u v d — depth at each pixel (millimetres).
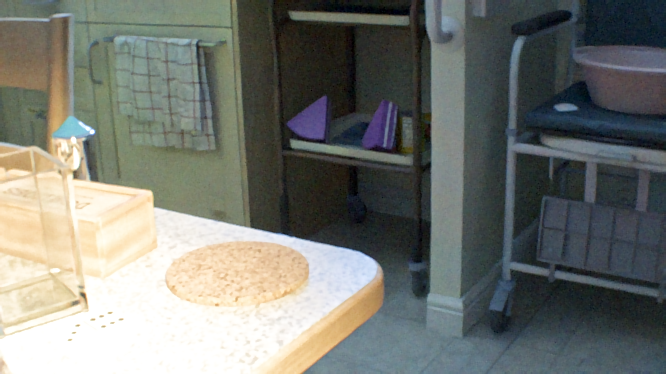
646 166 1698
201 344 486
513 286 1966
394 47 2587
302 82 2427
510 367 1820
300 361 494
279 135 2238
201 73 2207
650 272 1763
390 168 2089
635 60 1961
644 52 1958
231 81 2198
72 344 469
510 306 1965
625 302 2092
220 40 2171
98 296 549
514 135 1838
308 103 2471
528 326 1998
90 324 492
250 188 2290
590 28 2126
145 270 590
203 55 2185
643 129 1672
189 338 493
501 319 1925
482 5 1740
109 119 2496
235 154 2266
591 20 2118
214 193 2363
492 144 1976
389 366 1847
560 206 1851
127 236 595
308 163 2522
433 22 1683
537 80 2203
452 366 1836
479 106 1870
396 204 2741
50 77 1160
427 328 2006
